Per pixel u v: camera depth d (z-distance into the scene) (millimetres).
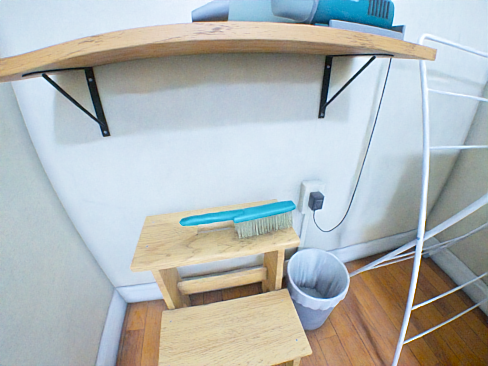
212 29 222
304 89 523
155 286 796
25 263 363
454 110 664
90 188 532
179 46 263
